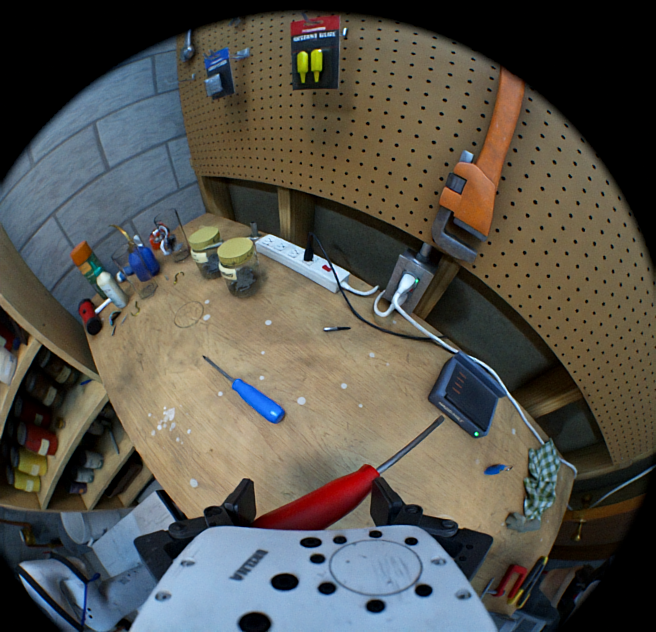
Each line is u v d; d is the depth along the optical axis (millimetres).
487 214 158
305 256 448
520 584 151
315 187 328
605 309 90
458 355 346
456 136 119
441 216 209
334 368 388
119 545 329
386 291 417
